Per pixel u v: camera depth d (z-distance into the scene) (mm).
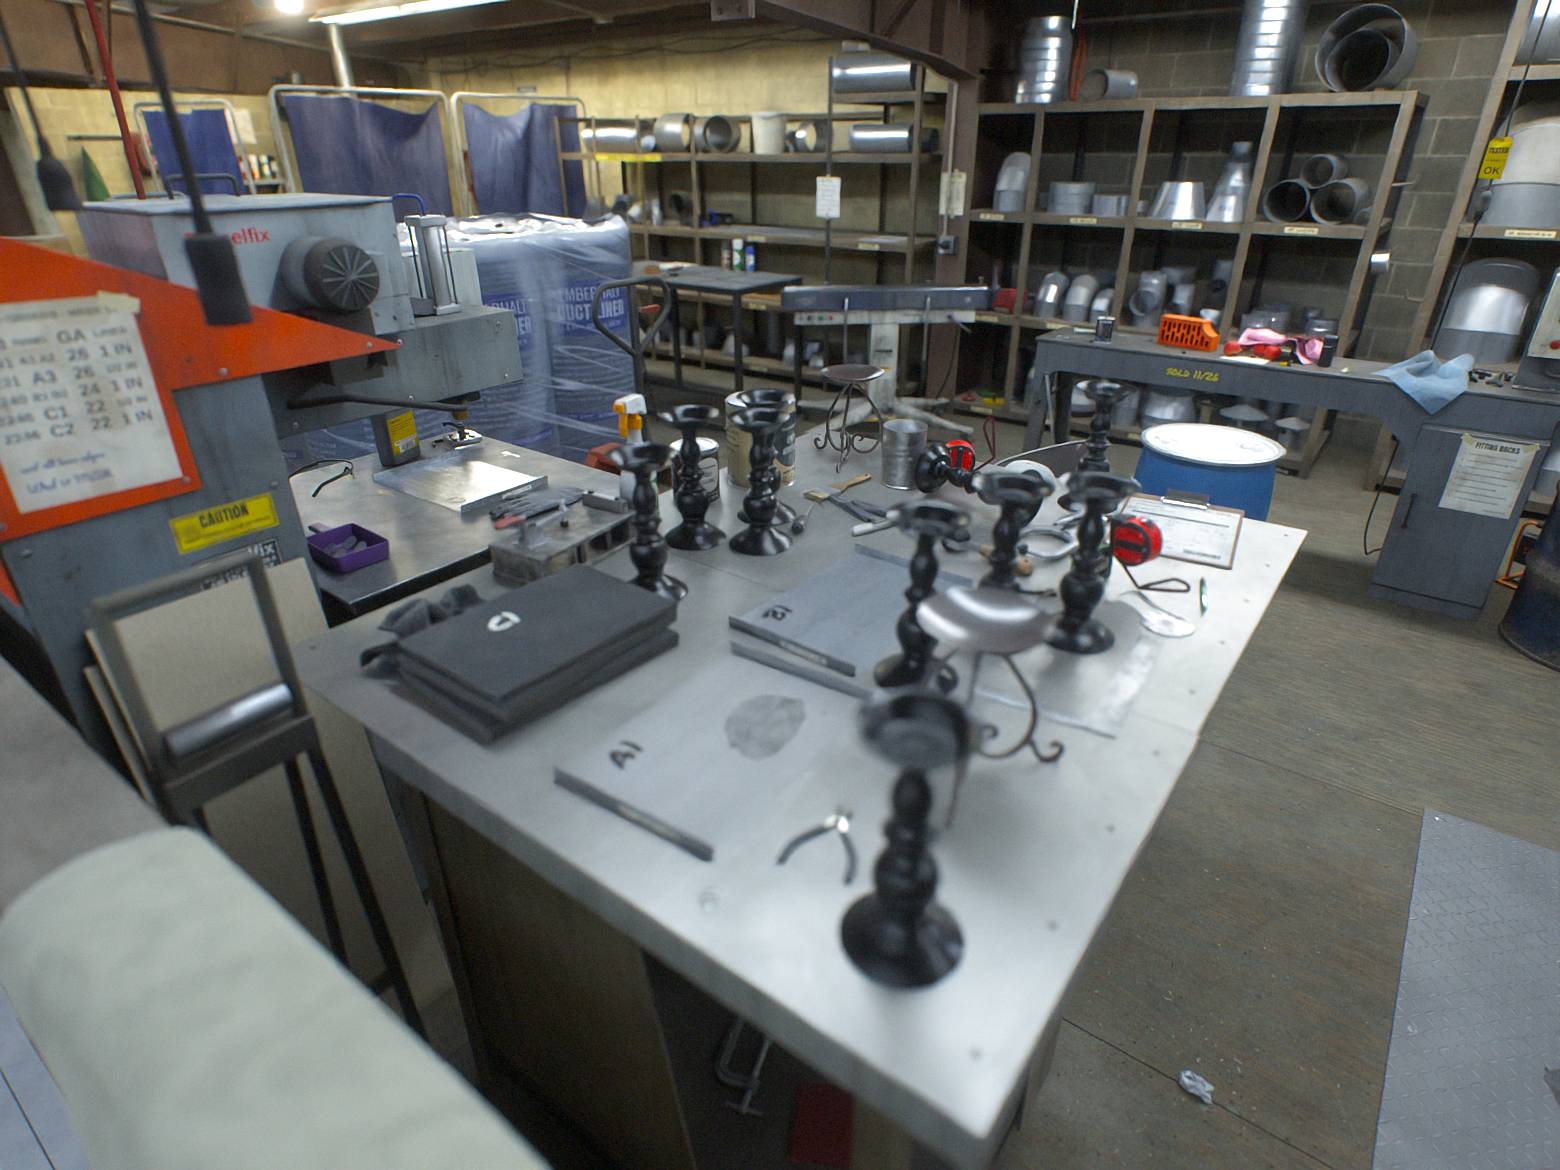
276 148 8088
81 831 895
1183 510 1832
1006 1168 1612
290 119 5863
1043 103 4977
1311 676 3085
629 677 1276
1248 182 4899
